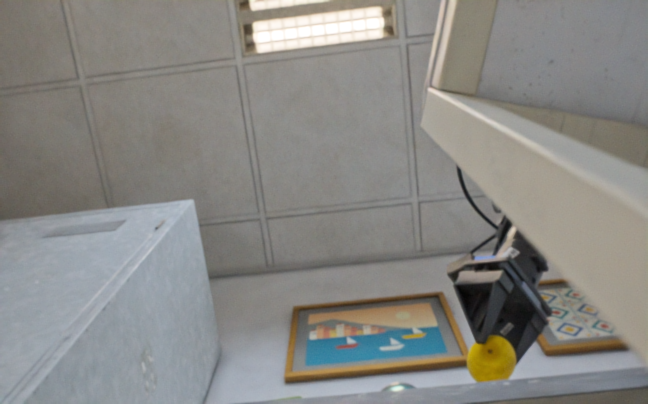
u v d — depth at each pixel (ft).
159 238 4.110
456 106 0.913
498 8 1.144
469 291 2.237
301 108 6.761
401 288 6.466
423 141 6.842
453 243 7.209
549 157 0.521
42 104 6.817
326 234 7.213
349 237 7.217
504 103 1.135
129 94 6.759
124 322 3.327
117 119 6.849
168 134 6.888
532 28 1.153
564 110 1.199
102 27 6.540
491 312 2.051
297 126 6.824
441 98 1.039
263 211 7.168
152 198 7.128
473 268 2.258
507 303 2.265
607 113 1.199
